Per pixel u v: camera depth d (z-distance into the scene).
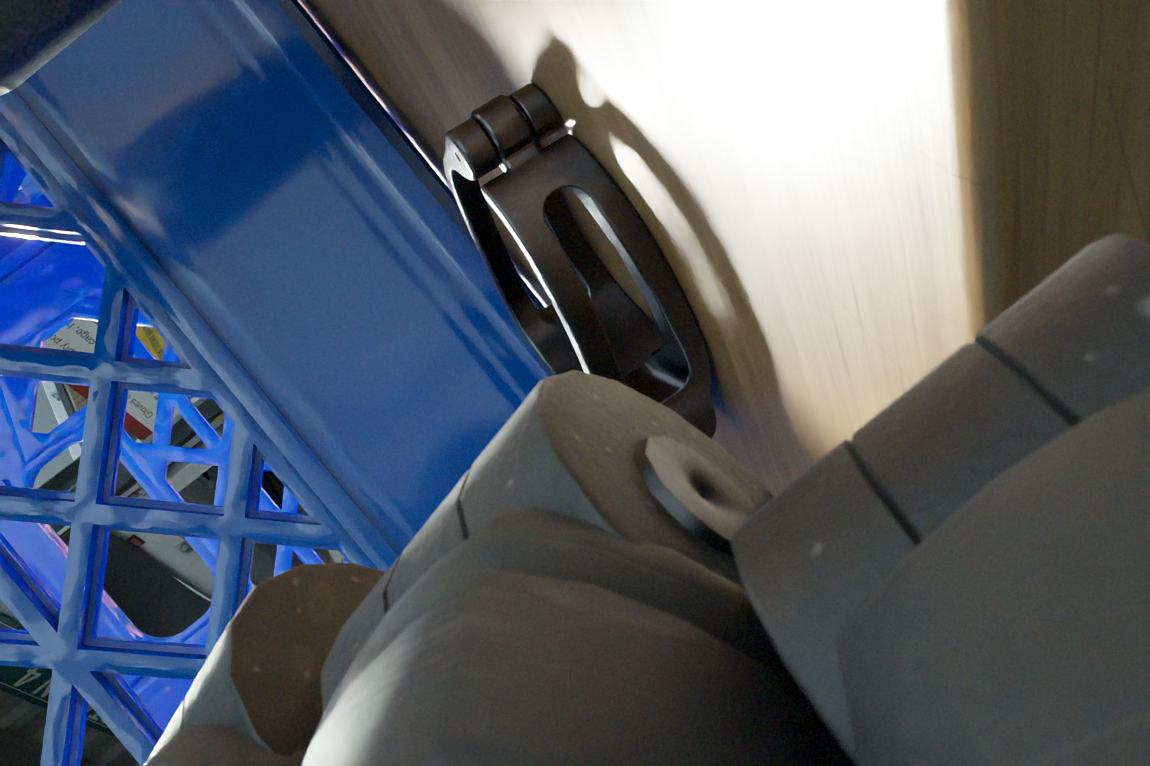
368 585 0.055
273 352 0.270
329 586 0.053
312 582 0.053
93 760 5.978
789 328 0.132
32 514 0.261
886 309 0.103
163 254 0.268
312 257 0.272
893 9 0.069
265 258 0.271
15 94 0.265
